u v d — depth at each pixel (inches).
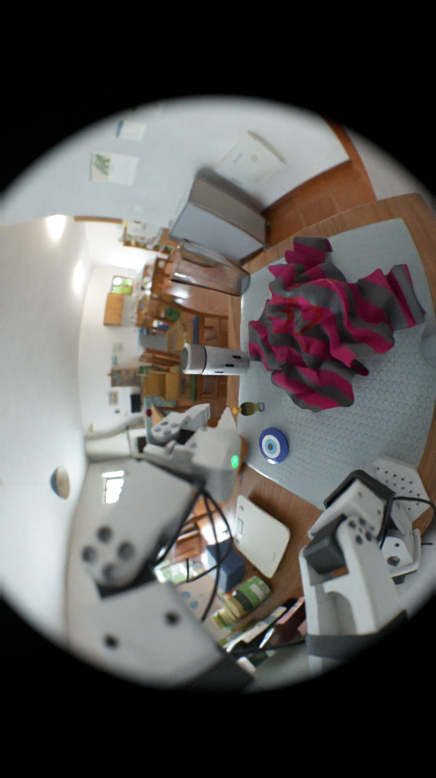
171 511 2.03
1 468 25.43
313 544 2.43
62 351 113.53
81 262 107.82
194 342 57.51
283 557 8.24
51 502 61.11
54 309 81.85
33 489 46.35
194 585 59.81
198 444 3.91
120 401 213.47
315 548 2.25
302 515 7.63
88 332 172.55
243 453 10.99
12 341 38.37
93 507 110.39
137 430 214.74
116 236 111.70
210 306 80.06
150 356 62.61
